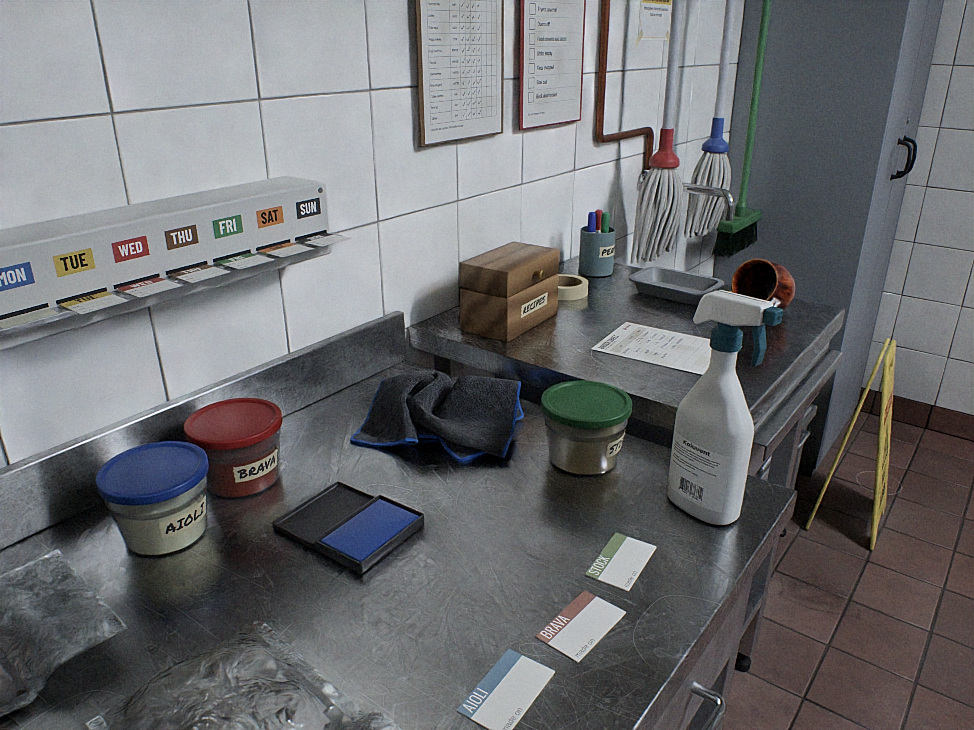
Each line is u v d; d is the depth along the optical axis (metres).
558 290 1.439
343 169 1.108
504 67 1.348
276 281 1.063
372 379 1.234
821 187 2.192
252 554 0.818
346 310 1.188
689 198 1.951
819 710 1.647
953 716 1.622
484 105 1.305
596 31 1.561
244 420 0.921
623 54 1.674
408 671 0.667
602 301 1.437
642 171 1.890
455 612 0.736
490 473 0.970
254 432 0.893
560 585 0.771
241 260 0.882
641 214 1.697
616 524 0.867
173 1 0.840
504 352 1.210
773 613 1.933
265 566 0.800
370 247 1.195
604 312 1.381
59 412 0.857
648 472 0.970
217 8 0.885
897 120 2.147
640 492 0.927
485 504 0.906
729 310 0.779
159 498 0.772
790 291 1.308
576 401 0.966
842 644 1.830
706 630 0.718
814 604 1.961
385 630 0.713
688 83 1.984
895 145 2.217
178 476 0.804
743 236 2.210
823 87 2.097
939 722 1.609
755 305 0.753
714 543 0.833
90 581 0.776
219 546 0.831
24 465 0.820
